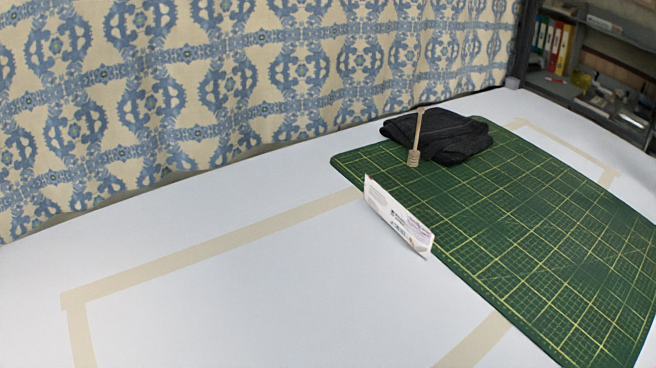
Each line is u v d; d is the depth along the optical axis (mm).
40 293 321
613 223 485
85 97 414
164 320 334
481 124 686
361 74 708
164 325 329
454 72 880
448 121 721
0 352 222
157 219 475
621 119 1180
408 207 521
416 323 354
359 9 632
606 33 1485
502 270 413
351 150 656
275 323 350
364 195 536
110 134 470
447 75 871
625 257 413
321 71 636
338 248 451
